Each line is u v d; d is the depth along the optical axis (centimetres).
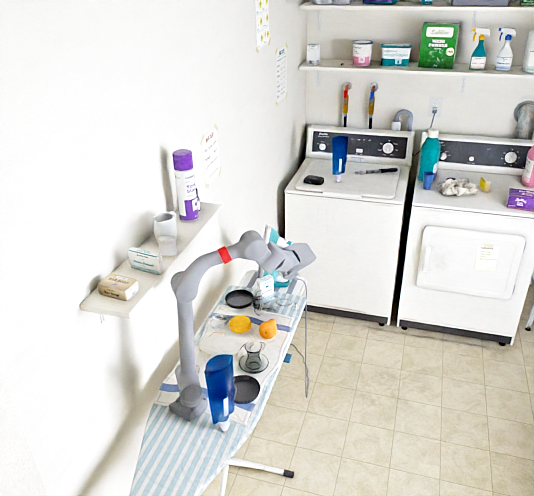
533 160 296.5
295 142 346.3
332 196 301.9
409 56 313.1
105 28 134.0
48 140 119.1
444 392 290.4
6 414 94.2
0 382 91.8
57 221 125.7
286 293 222.8
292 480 245.1
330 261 324.2
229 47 215.5
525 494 236.6
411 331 335.9
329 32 334.2
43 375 128.1
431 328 329.1
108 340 154.8
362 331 336.9
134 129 153.5
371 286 324.6
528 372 302.4
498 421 272.4
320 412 280.0
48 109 117.8
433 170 309.7
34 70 112.1
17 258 114.5
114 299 139.9
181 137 183.8
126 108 148.1
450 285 305.6
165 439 158.2
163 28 162.1
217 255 144.3
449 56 304.7
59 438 137.7
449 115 338.2
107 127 140.4
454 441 262.2
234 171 240.4
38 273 121.6
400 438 264.4
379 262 314.6
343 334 334.8
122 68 143.6
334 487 241.5
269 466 249.4
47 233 122.8
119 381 164.1
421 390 292.1
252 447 261.5
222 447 155.3
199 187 204.5
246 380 178.3
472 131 339.0
